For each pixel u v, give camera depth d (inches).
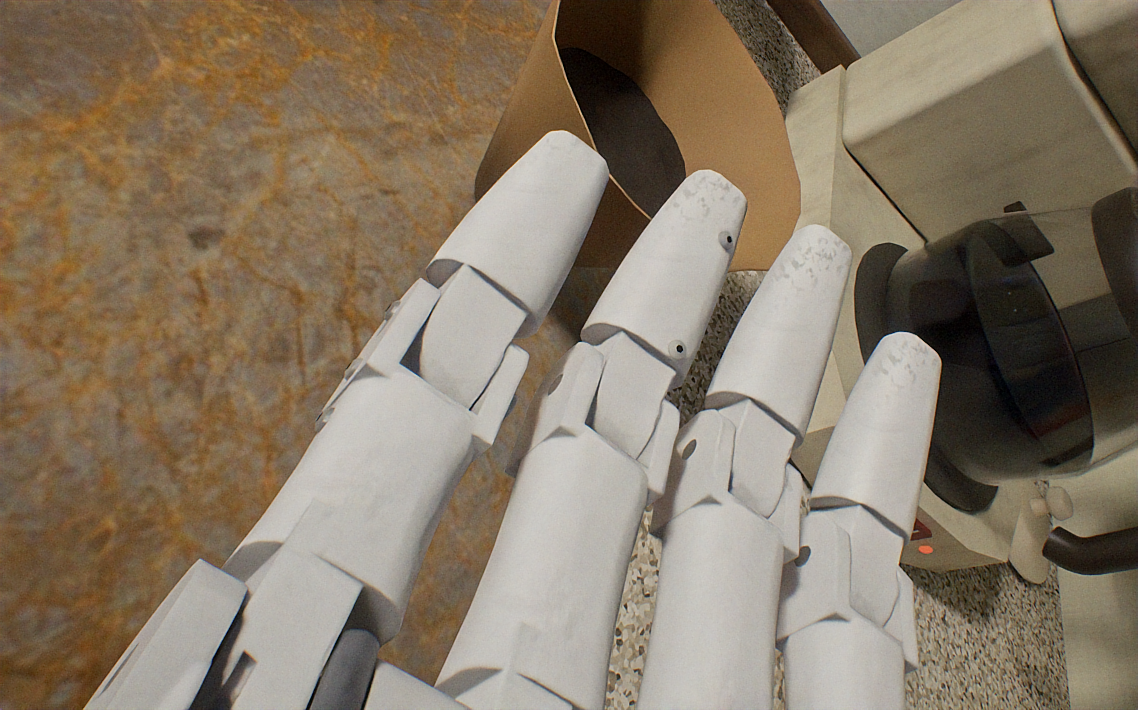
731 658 3.25
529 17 14.80
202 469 8.18
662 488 3.58
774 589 3.65
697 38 12.55
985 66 16.50
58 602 6.99
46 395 7.47
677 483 4.06
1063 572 23.69
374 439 2.83
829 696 3.60
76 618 7.04
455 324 3.37
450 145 12.24
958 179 18.45
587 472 3.34
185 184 9.12
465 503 10.19
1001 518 17.35
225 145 9.64
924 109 17.35
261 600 2.28
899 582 4.25
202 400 8.42
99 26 9.08
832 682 3.64
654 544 12.29
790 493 4.12
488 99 13.21
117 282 8.25
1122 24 15.25
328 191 10.42
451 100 12.60
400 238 10.96
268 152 10.01
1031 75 16.34
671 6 12.14
